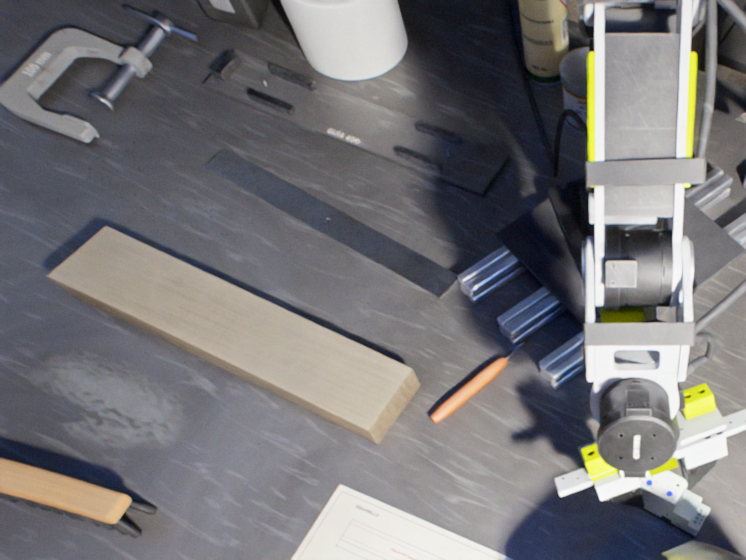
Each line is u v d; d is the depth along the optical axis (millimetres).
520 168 972
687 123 480
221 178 958
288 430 812
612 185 489
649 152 487
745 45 2043
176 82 1022
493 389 836
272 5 1088
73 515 754
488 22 1086
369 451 803
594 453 639
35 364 841
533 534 766
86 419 814
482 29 1080
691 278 516
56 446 801
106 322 866
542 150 985
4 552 754
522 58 1056
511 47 1065
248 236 921
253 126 996
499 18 1090
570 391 836
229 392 830
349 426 792
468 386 820
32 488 720
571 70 938
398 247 913
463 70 1045
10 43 1026
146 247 862
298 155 976
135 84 1017
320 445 805
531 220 891
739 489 789
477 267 869
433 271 899
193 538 760
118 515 718
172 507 774
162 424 813
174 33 1057
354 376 795
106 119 990
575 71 937
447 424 817
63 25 1046
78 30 1020
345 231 922
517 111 1014
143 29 1055
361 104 1005
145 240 915
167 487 783
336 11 943
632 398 505
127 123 990
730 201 953
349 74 1023
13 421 812
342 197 948
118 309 827
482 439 810
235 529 765
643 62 467
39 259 899
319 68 1030
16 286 882
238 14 1048
